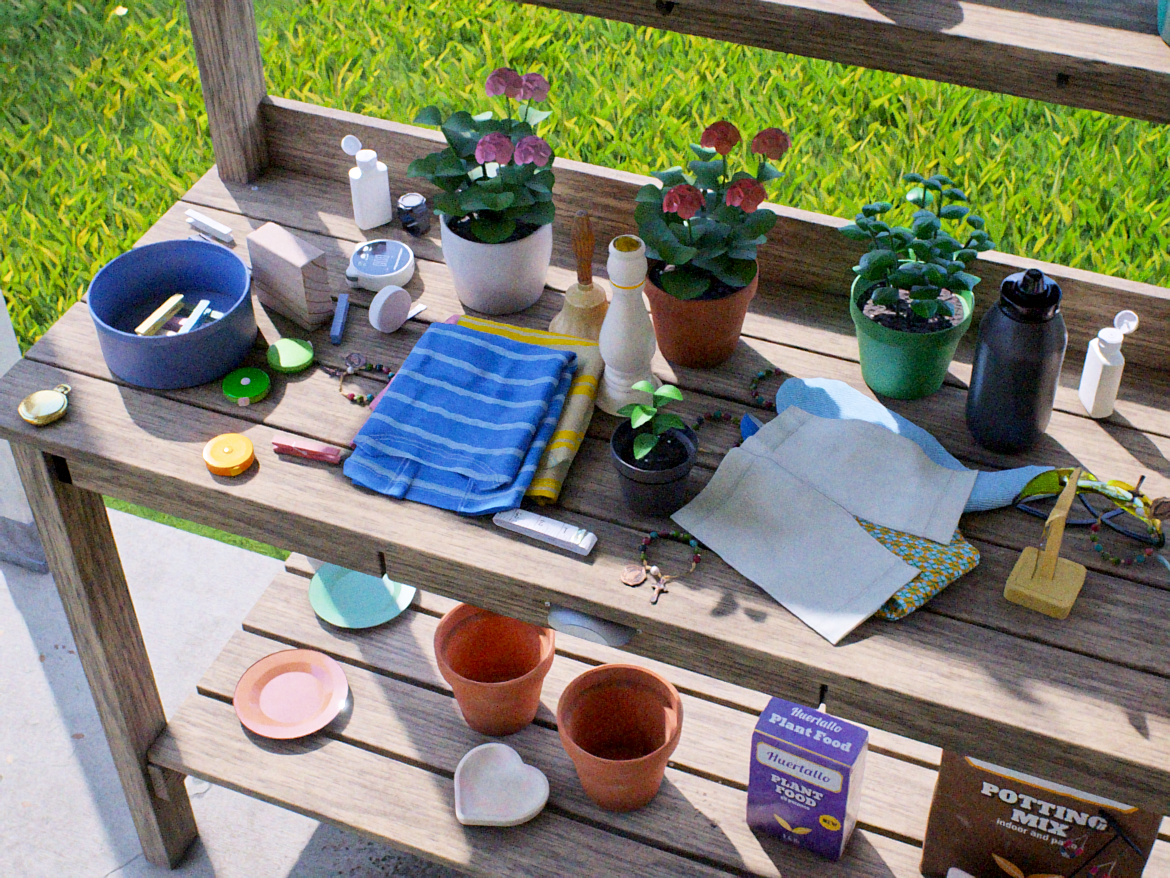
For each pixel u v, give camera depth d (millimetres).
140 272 1926
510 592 1713
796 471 1711
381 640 2365
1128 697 1517
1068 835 1919
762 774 2051
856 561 1630
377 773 2200
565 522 1689
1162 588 1615
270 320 1932
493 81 1776
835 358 1871
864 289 1812
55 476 1895
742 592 1616
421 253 2019
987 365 1679
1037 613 1590
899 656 1556
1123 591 1608
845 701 1622
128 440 1788
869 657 1555
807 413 1789
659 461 1664
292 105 2096
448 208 1834
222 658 2346
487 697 2146
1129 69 1484
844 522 1656
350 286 1968
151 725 2231
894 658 1554
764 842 2113
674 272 1779
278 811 2459
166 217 2082
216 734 2251
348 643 2362
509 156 1735
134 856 2407
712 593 1616
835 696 1623
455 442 1752
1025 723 1498
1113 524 1657
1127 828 1879
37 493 1914
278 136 2128
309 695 2290
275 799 2177
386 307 1881
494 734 2234
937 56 1713
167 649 2686
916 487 1682
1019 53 1514
